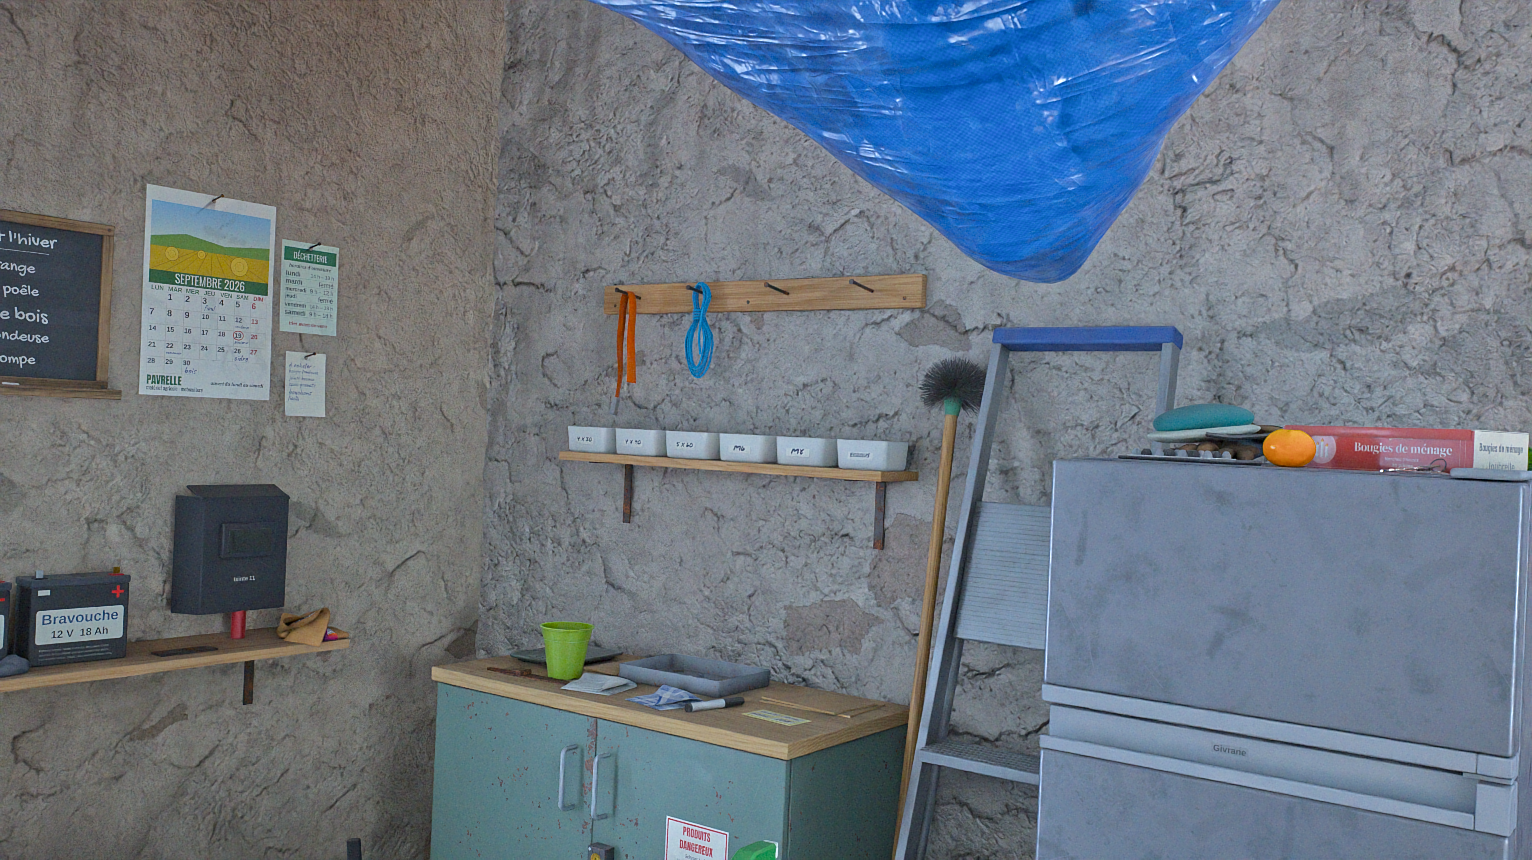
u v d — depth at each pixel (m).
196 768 2.878
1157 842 1.639
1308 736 1.537
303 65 3.032
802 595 2.894
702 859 2.435
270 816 3.028
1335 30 2.275
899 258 2.784
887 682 2.767
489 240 3.506
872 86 1.023
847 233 2.872
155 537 2.789
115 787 2.737
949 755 2.360
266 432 2.988
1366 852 1.497
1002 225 1.121
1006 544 2.452
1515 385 2.100
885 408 2.778
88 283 2.636
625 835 2.549
